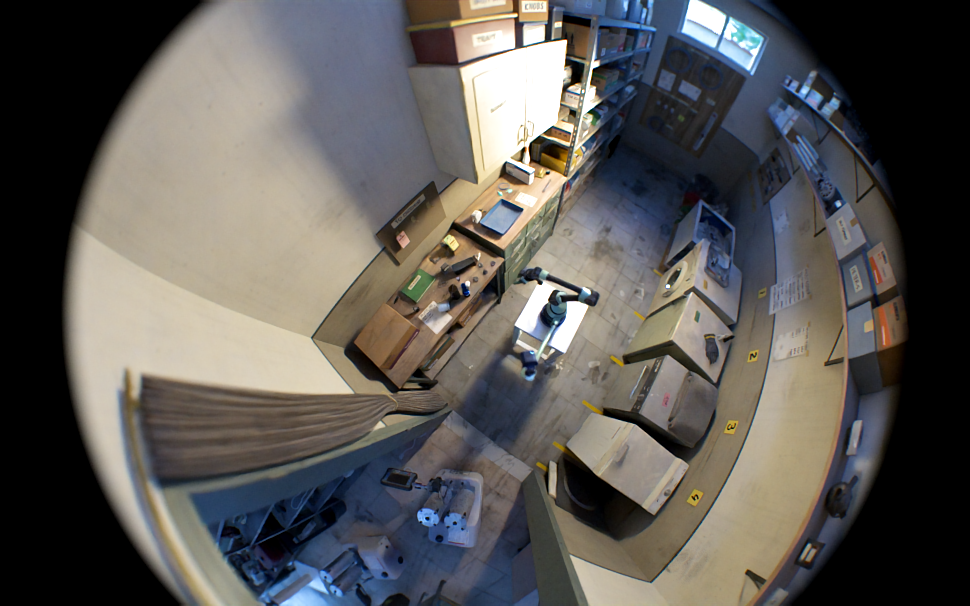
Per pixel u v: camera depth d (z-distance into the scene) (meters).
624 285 2.362
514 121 0.978
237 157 0.380
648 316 2.183
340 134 0.645
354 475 1.838
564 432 1.981
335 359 1.179
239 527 0.627
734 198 2.055
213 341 0.431
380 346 1.311
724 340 1.264
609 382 2.079
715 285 1.413
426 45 0.507
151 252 0.232
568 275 2.446
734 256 1.742
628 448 1.117
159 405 0.126
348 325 1.372
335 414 0.627
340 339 1.372
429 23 0.410
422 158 1.065
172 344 0.261
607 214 2.661
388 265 1.389
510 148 1.122
